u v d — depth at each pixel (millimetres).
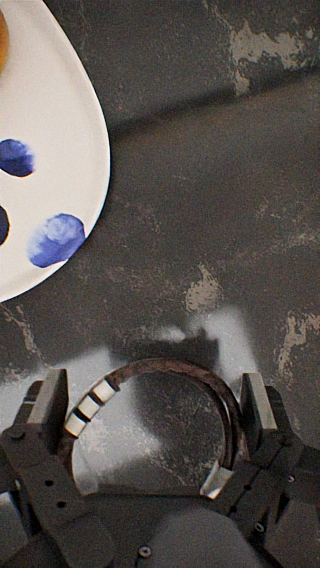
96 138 364
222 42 378
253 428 176
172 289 373
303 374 369
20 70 372
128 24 379
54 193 369
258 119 375
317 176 373
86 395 192
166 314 372
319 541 365
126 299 373
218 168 375
